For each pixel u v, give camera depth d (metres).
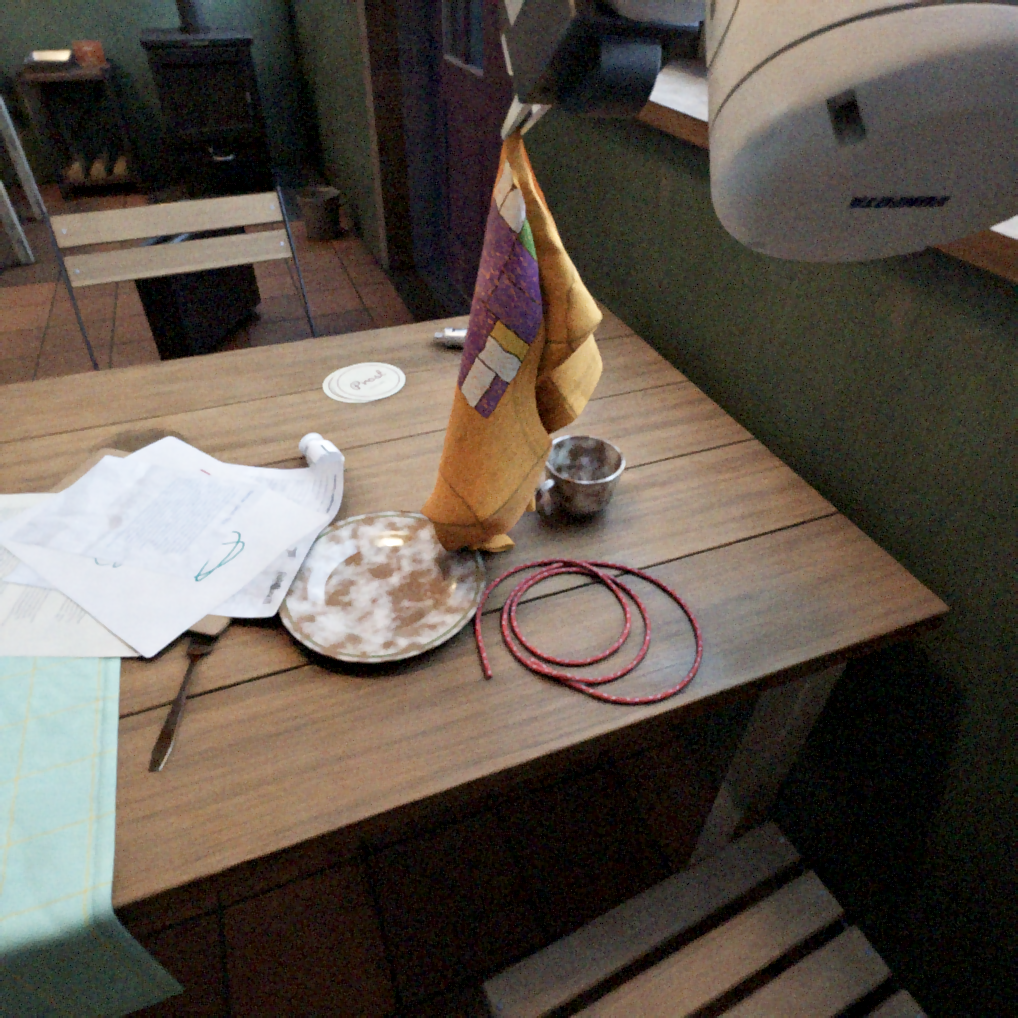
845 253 0.227
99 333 2.657
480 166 2.482
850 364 0.783
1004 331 0.615
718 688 0.587
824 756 0.982
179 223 1.285
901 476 0.752
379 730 0.550
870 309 0.742
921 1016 0.662
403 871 1.182
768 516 0.759
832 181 0.182
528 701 0.573
